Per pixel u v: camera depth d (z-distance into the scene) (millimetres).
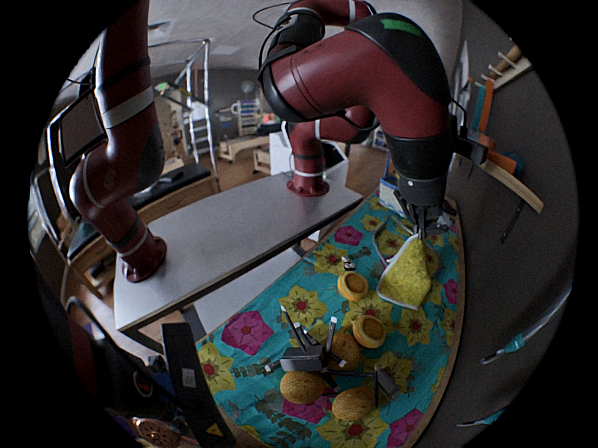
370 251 481
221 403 152
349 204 703
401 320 304
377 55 80
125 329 208
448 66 1451
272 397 182
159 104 4705
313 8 161
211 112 4227
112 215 237
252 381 203
